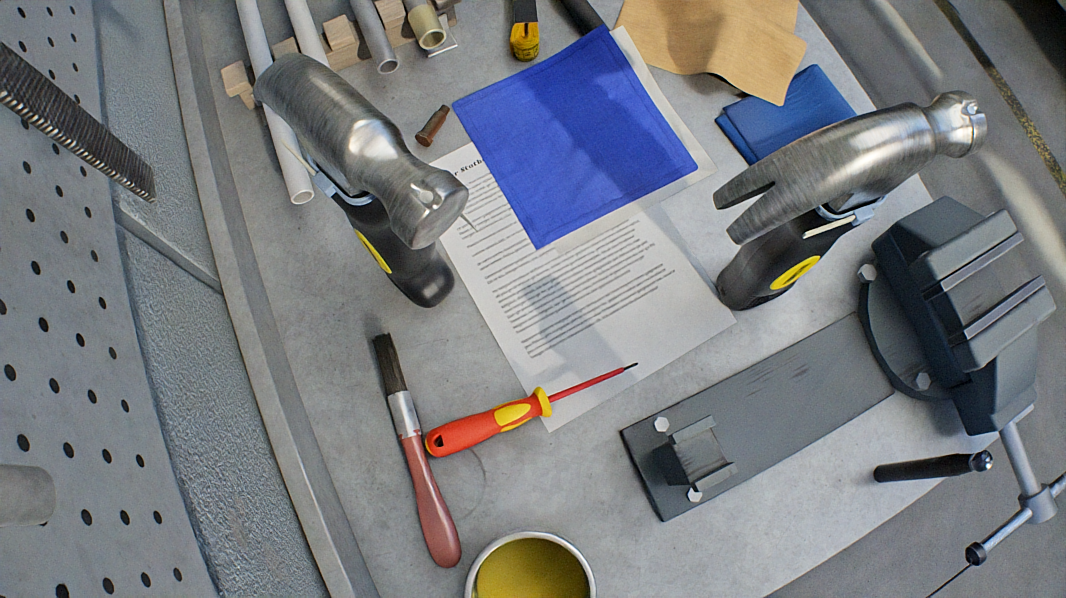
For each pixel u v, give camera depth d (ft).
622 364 1.721
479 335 1.749
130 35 1.493
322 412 1.694
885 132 0.941
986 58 5.457
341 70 1.992
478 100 1.941
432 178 0.946
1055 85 5.393
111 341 0.846
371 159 0.965
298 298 1.782
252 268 1.733
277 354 1.648
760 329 1.745
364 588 1.467
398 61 1.996
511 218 1.838
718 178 1.871
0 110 0.708
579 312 1.761
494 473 1.648
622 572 1.574
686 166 1.872
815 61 1.995
